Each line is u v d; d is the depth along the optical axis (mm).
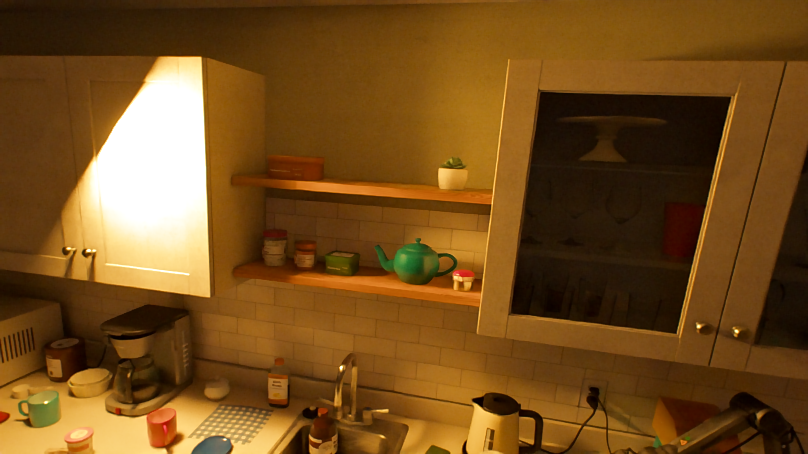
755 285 988
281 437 1449
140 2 1450
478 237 1423
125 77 1237
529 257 1388
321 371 1669
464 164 1391
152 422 1355
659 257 1093
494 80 1318
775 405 1328
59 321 1830
